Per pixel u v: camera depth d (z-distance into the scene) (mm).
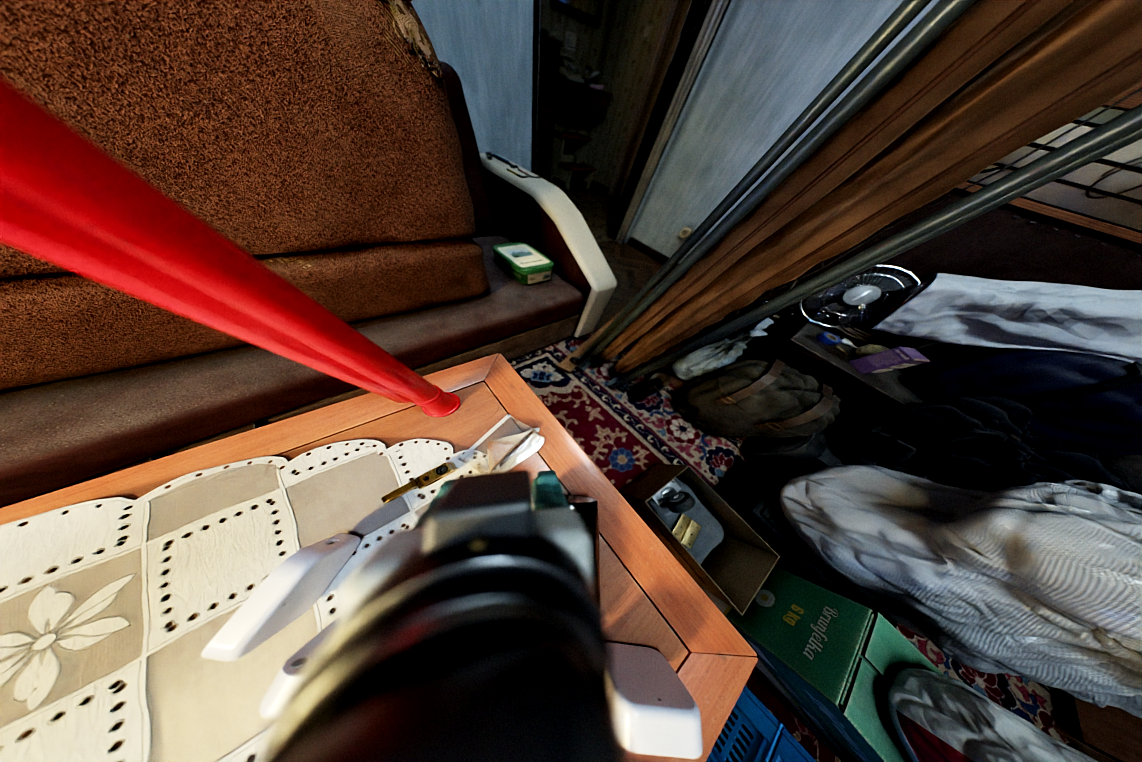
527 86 776
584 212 2147
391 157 313
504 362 392
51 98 182
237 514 225
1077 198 534
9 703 151
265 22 203
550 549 65
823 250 316
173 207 71
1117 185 500
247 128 236
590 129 2312
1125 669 292
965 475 635
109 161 60
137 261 74
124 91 193
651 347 664
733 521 609
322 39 223
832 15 787
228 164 246
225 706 164
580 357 942
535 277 714
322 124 261
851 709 314
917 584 369
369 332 514
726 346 826
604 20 1723
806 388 635
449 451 291
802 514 518
